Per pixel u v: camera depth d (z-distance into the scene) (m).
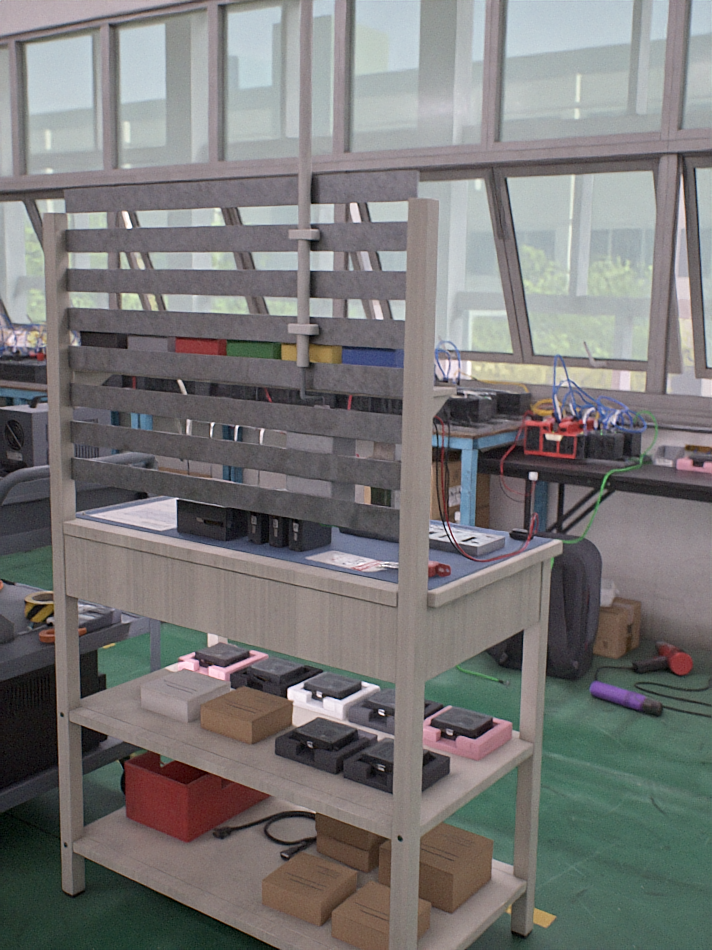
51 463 2.140
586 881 2.388
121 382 4.843
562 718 3.301
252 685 2.340
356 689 2.277
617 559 4.116
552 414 3.996
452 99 5.816
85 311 2.065
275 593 1.843
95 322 2.053
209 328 1.885
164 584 2.000
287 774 1.942
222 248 1.844
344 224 1.691
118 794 2.752
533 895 2.177
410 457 1.643
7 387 5.123
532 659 2.078
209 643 2.585
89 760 2.529
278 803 2.446
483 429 3.741
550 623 3.576
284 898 2.013
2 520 2.297
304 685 2.271
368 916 1.926
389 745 1.969
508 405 4.136
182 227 1.892
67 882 2.282
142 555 2.025
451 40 5.776
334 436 1.755
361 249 1.679
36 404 2.420
